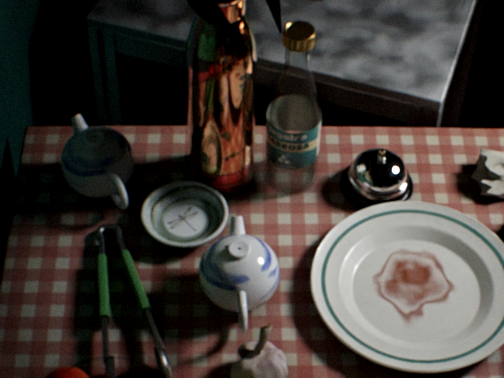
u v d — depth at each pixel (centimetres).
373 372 115.5
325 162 133.1
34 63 152.0
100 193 123.0
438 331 119.0
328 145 134.9
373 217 126.1
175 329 116.3
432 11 150.5
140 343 114.7
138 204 126.2
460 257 125.5
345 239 123.9
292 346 116.5
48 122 165.2
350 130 136.8
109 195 124.4
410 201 127.9
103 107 155.8
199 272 115.7
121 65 150.5
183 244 120.4
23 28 142.8
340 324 116.6
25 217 123.4
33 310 115.8
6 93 132.4
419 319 119.7
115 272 120.0
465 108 249.7
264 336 109.6
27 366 111.5
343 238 123.9
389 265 123.9
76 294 117.7
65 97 182.7
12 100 136.3
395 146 135.9
